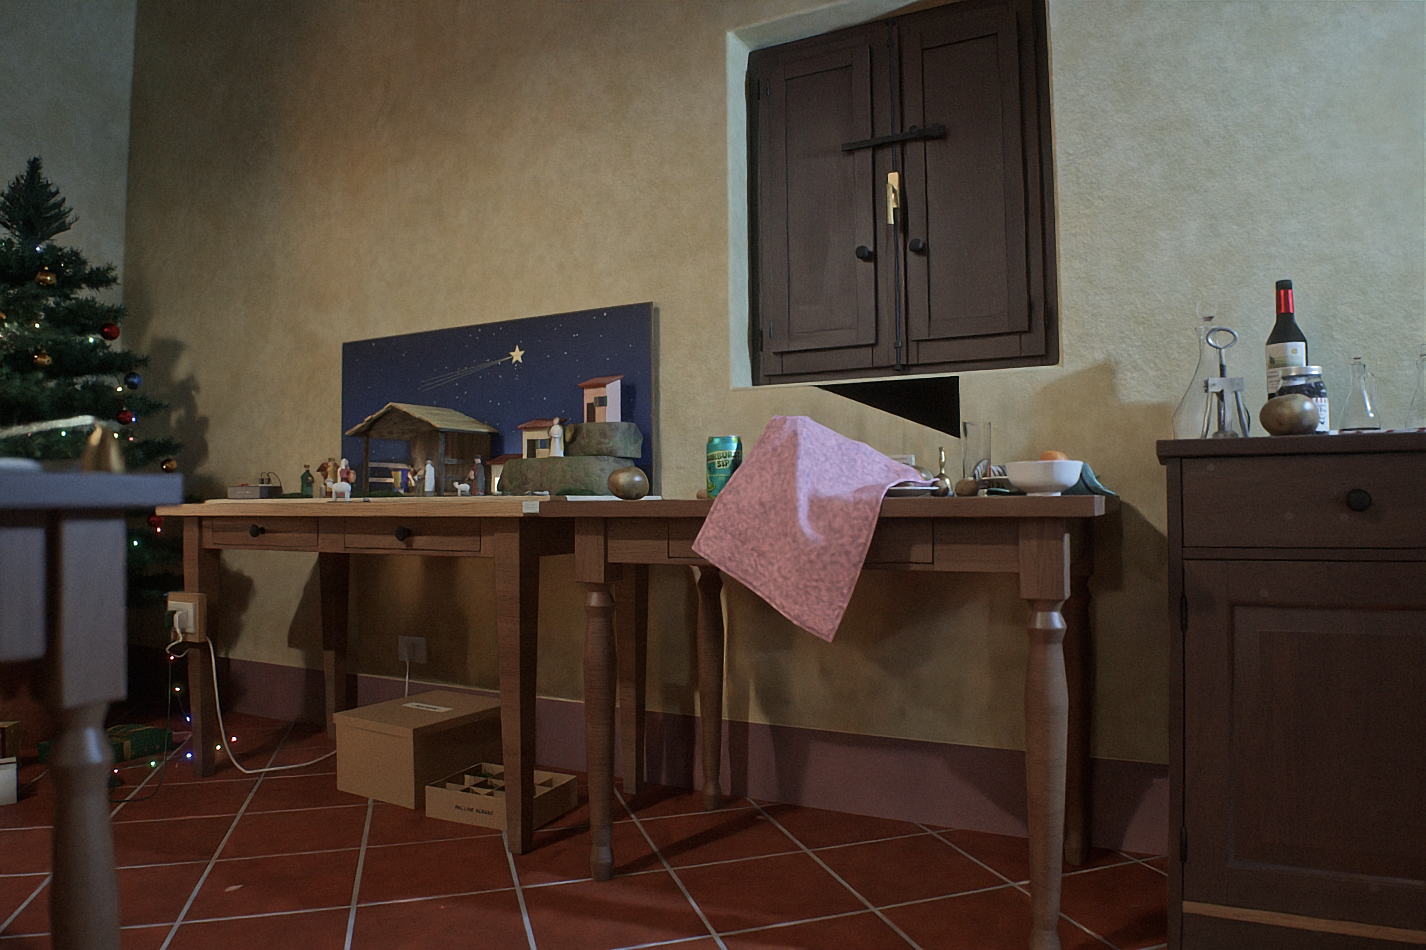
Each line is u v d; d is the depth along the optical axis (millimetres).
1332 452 1359
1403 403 1682
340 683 2870
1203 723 1440
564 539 2082
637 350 2445
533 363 2606
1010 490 1614
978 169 2163
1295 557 1387
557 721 2580
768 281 2422
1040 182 2110
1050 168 2110
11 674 2635
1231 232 1827
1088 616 1841
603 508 1720
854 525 1479
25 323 2747
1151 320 1896
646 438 2426
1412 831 1301
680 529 1713
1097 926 1553
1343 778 1347
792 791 2247
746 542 1580
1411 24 1678
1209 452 1429
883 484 1499
